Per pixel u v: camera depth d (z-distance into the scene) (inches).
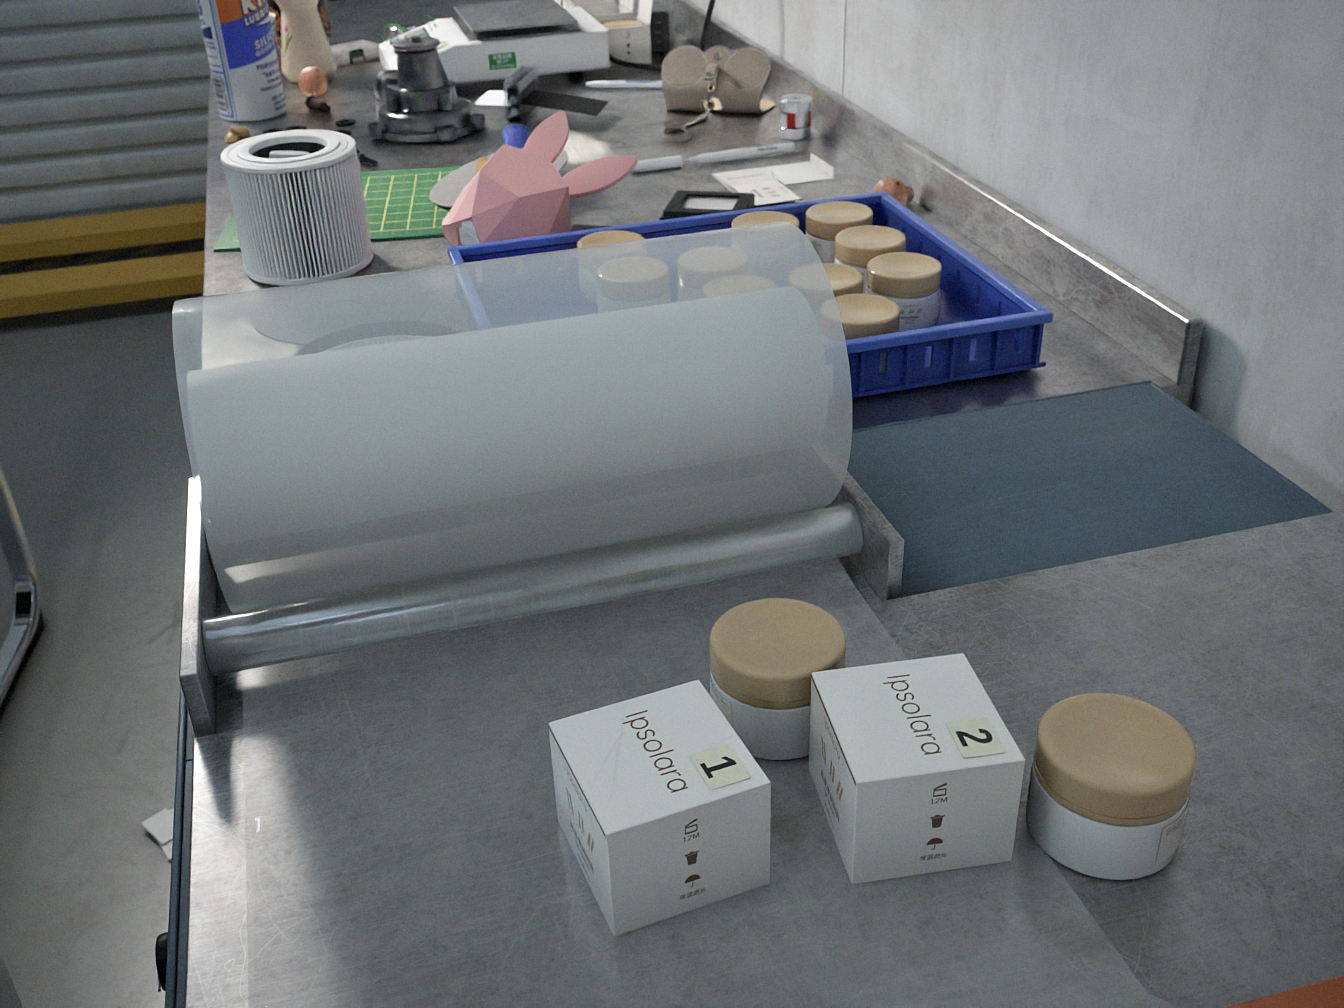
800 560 27.23
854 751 19.65
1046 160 44.88
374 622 25.18
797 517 27.23
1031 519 29.65
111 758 70.71
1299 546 27.53
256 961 19.32
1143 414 33.68
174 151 138.70
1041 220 44.66
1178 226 38.65
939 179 50.47
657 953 19.18
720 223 46.64
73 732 72.64
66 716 73.79
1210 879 20.02
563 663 25.53
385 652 26.02
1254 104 34.78
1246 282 36.22
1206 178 37.10
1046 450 32.28
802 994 18.50
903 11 53.22
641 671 24.73
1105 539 28.86
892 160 54.20
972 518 29.77
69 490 95.37
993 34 46.84
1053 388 38.41
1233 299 36.85
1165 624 25.42
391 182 56.85
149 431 102.83
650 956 19.14
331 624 25.00
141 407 106.45
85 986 58.11
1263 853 20.43
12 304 118.81
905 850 19.94
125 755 70.88
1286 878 19.99
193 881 20.68
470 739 23.27
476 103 63.57
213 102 69.84
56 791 68.70
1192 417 33.46
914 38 52.69
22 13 128.75
